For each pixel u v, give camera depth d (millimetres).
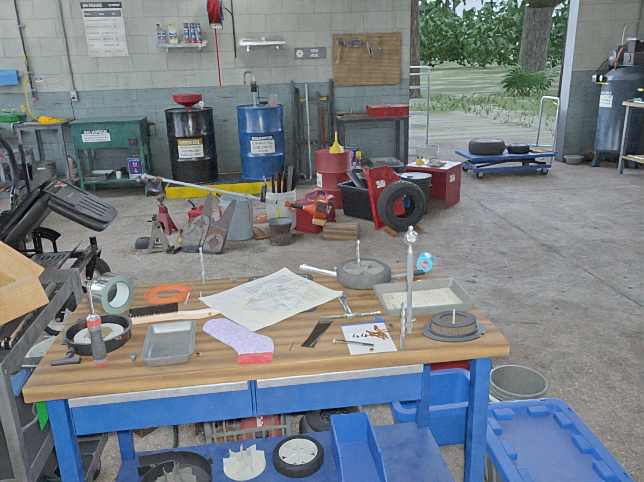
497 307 3595
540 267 4218
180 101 6528
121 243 5093
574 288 3838
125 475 1975
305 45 7024
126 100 6962
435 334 1499
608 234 4891
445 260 4419
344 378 1443
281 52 7014
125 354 1466
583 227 5099
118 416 1424
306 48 7030
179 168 6681
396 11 7036
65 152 6498
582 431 2001
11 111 6842
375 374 1450
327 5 6914
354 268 1897
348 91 7260
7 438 1482
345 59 7113
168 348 1480
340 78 7177
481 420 1573
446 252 4592
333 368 1419
